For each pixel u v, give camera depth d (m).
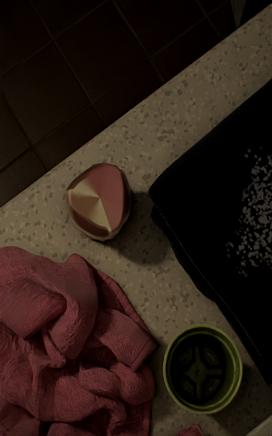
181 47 2.286
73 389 1.261
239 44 1.370
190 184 1.288
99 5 2.302
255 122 1.303
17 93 2.272
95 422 1.286
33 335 1.285
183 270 1.325
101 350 1.301
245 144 1.298
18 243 1.331
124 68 2.279
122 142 1.351
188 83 1.362
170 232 1.292
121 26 2.293
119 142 1.351
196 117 1.355
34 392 1.243
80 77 2.277
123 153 1.348
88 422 1.284
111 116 2.263
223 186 1.286
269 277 1.272
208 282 1.277
